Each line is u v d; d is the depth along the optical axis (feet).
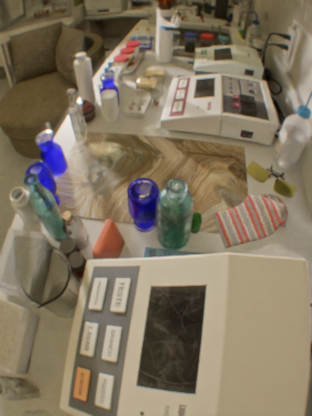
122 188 1.961
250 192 1.990
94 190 1.944
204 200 1.927
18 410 1.023
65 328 1.389
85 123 2.385
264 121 2.070
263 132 2.154
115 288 1.214
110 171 2.048
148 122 2.397
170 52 3.037
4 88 8.439
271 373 0.832
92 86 2.386
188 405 0.800
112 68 2.668
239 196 1.959
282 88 2.675
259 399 0.772
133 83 2.804
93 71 5.031
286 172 2.127
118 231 1.604
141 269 1.236
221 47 2.942
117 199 1.906
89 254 1.669
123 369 0.975
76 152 2.160
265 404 0.758
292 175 2.112
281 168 2.149
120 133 2.304
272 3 2.925
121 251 1.689
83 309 1.223
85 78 2.253
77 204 1.871
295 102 2.291
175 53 3.260
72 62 4.877
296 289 1.028
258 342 0.907
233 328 0.941
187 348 0.945
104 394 0.914
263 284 1.043
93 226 1.783
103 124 2.375
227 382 0.820
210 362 0.881
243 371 0.843
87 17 6.219
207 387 0.824
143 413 0.825
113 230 1.541
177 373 0.895
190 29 4.364
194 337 0.962
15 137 5.229
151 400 0.855
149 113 2.476
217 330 0.947
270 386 0.801
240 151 2.224
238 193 1.974
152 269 1.214
